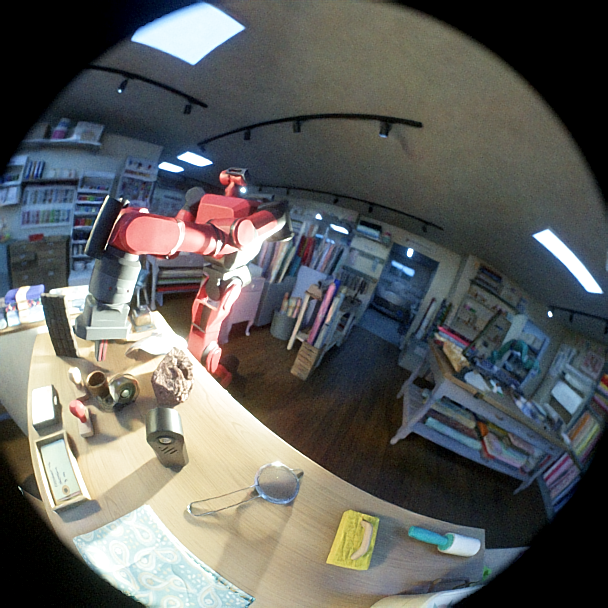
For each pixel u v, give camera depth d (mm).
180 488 176
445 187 1261
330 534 169
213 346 866
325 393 1814
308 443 1203
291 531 167
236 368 1313
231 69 493
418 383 2594
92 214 1210
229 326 1950
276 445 328
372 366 2682
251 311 2143
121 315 241
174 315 2105
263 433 346
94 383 232
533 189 411
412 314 4376
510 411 715
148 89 465
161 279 2002
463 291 2637
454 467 1076
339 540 147
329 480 277
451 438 1165
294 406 1526
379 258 3804
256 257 2435
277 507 205
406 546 130
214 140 1754
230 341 2091
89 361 269
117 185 1315
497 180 665
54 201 625
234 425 339
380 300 7359
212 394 391
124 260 202
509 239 1193
